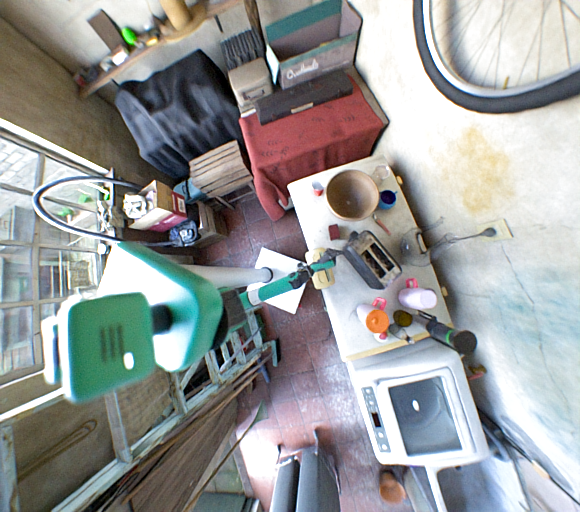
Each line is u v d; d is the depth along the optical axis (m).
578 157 0.317
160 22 0.969
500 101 0.367
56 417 0.627
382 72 0.834
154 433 0.742
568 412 0.442
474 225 0.643
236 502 1.555
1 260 1.744
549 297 0.442
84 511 0.495
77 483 0.605
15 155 1.428
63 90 1.017
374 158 0.967
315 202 0.997
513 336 0.581
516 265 0.518
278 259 1.605
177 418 0.830
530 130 0.383
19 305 0.678
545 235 0.419
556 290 0.422
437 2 0.464
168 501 0.850
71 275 1.271
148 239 1.460
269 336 1.825
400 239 0.889
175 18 0.900
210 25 1.133
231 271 0.850
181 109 1.067
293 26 0.888
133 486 0.746
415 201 0.984
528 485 0.609
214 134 1.303
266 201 1.379
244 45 0.996
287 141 1.032
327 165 1.234
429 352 0.791
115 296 0.183
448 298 0.920
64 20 0.849
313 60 0.932
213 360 1.148
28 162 1.539
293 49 1.005
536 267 0.460
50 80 0.946
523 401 0.583
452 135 0.608
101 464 0.699
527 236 0.464
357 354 0.854
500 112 0.379
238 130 1.339
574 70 0.246
